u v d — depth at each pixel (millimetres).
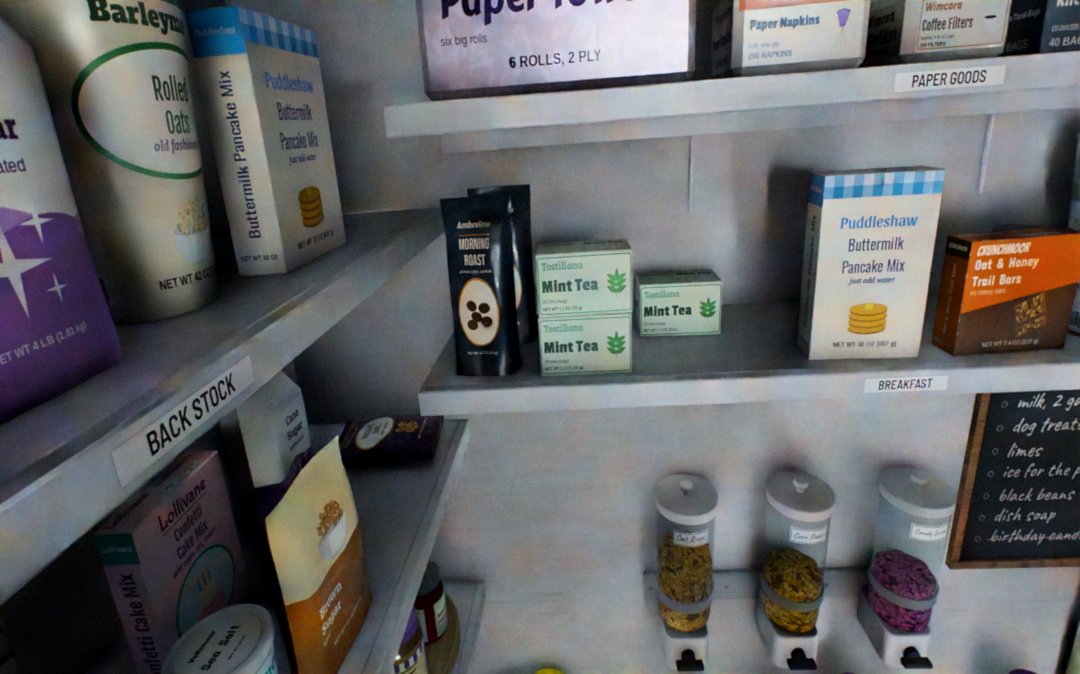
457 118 646
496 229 732
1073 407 1012
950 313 737
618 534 1148
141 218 411
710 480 1103
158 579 534
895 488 990
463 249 739
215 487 624
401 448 933
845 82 616
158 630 534
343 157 959
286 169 567
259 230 550
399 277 1015
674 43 649
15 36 299
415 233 770
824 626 1189
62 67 366
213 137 527
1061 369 696
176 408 307
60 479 239
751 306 979
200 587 593
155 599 529
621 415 1072
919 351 758
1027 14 664
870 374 710
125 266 414
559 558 1172
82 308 327
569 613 1211
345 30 902
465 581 1197
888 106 877
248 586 679
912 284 714
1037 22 648
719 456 1087
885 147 913
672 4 638
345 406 1094
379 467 947
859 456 1073
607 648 1233
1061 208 927
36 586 561
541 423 1085
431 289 1018
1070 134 895
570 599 1200
